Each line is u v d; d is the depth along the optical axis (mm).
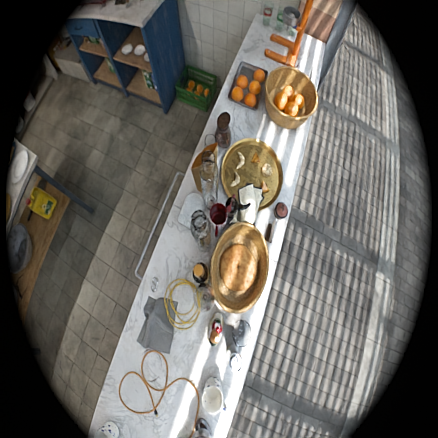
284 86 1130
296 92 1123
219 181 982
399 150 2152
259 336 1640
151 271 869
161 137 2120
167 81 1988
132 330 805
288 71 1062
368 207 1946
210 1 1548
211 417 726
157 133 2133
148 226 1870
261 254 856
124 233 1850
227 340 803
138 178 1995
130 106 2229
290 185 981
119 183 1980
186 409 733
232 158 1013
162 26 1596
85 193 1950
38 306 1649
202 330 811
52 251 1792
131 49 1832
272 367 1579
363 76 2442
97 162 2041
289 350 1612
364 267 1790
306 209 1931
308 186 1995
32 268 1430
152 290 844
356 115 2252
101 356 1573
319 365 1576
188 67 2194
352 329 1647
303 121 1002
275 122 1054
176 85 2107
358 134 2179
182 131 2141
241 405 1502
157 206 1921
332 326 1657
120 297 1703
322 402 1497
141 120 2177
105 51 1859
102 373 1536
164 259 883
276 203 956
